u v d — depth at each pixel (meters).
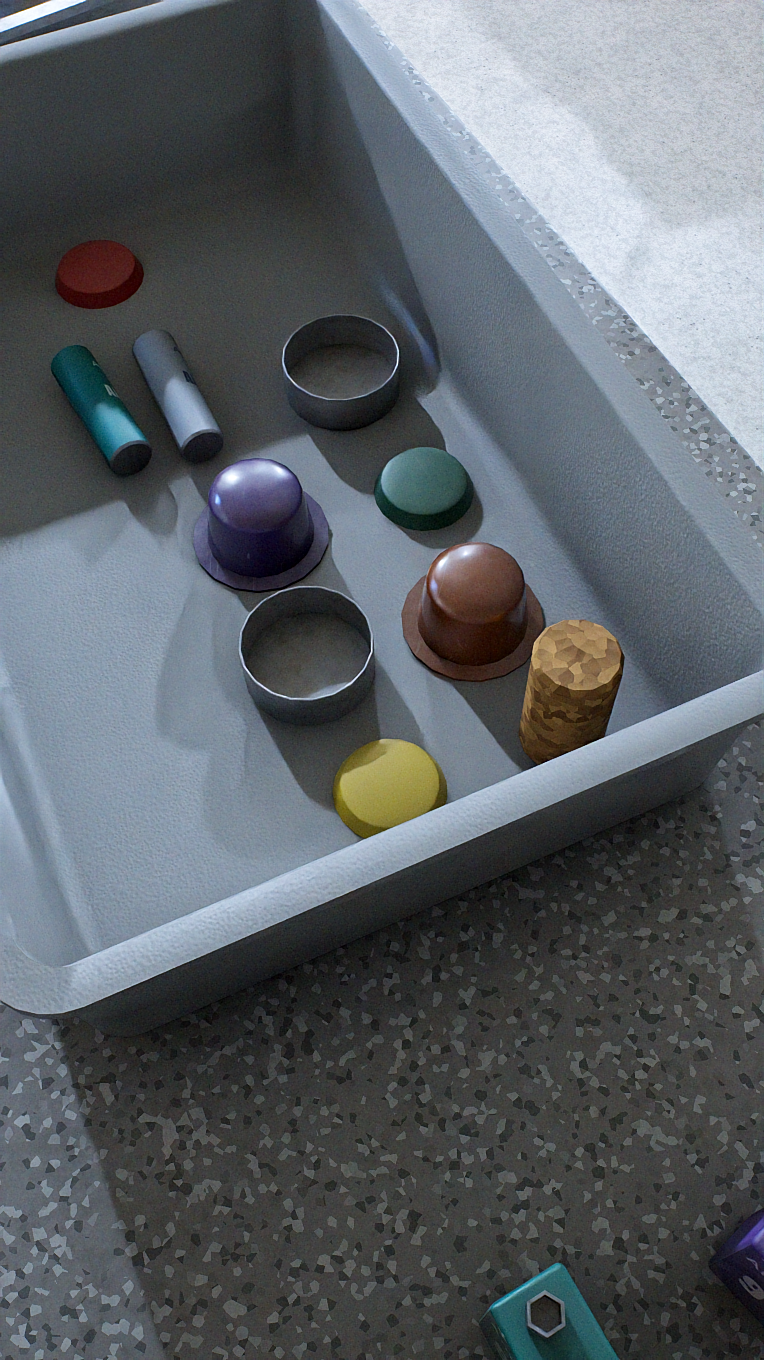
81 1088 0.318
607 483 0.352
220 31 0.432
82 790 0.354
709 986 0.329
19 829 0.320
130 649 0.377
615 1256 0.297
